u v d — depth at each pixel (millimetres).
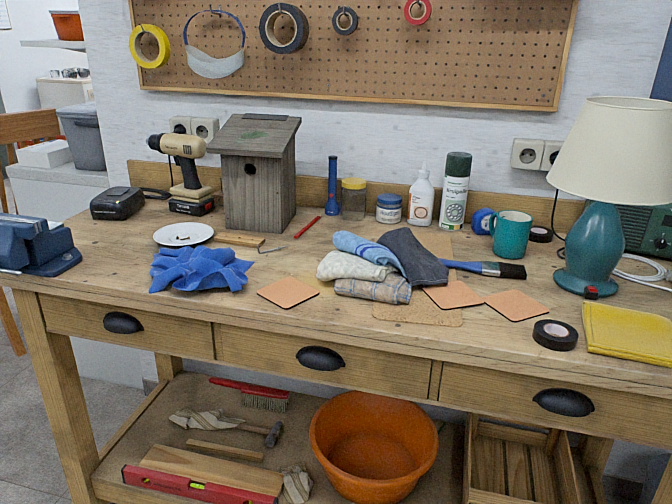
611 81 1186
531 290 1044
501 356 859
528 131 1277
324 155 1445
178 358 1843
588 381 836
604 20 1141
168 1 1361
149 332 1109
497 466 1470
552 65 1184
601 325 904
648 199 876
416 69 1266
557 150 1237
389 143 1382
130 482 1400
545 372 850
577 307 984
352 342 930
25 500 1604
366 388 1013
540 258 1186
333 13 1264
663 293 1040
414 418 1506
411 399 1002
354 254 1057
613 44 1155
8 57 4592
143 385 2028
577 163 922
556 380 894
